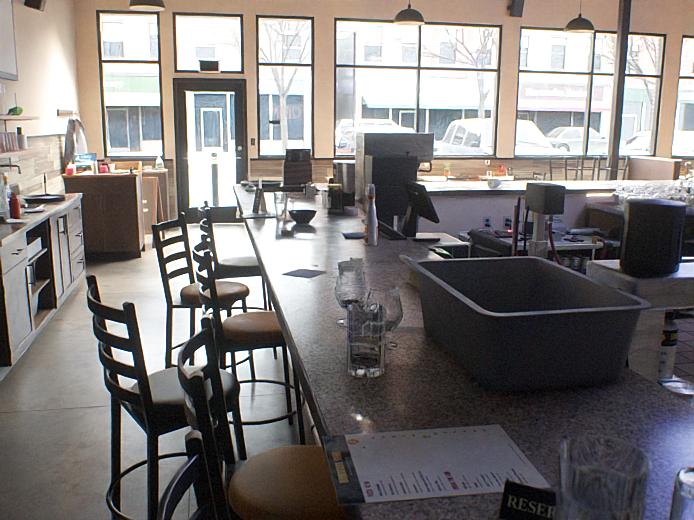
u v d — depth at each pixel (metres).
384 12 10.094
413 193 3.562
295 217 3.511
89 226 7.524
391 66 10.315
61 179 8.140
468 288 1.790
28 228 4.460
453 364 1.505
